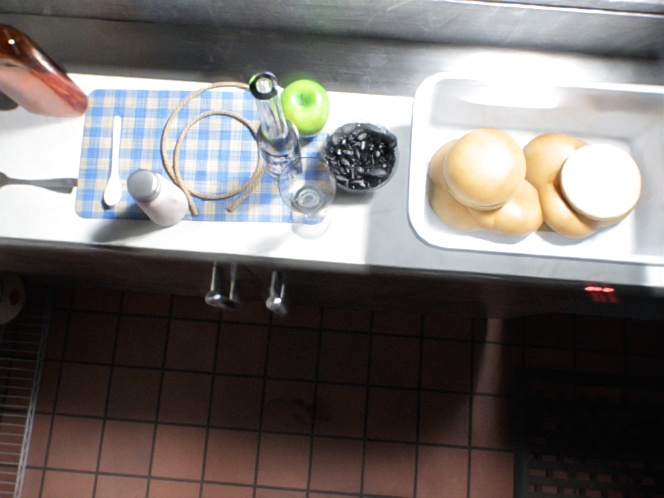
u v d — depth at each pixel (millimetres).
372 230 739
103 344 1595
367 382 1575
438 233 735
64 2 780
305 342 1596
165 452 1539
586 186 693
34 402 1445
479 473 1528
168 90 776
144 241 736
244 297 1400
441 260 731
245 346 1594
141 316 1610
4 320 1437
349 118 769
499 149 665
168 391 1570
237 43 805
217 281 837
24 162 757
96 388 1572
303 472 1529
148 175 638
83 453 1539
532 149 731
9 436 1547
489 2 712
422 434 1548
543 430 1539
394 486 1522
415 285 876
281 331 1602
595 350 1591
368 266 743
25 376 1578
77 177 753
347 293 1090
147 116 768
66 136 764
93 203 745
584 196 691
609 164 698
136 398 1567
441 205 725
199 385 1573
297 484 1523
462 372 1580
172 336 1599
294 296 1255
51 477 1527
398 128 766
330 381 1575
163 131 764
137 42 805
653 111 702
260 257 745
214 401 1565
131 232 739
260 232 739
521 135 761
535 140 735
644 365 1583
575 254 631
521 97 698
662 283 725
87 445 1543
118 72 796
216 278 837
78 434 1548
